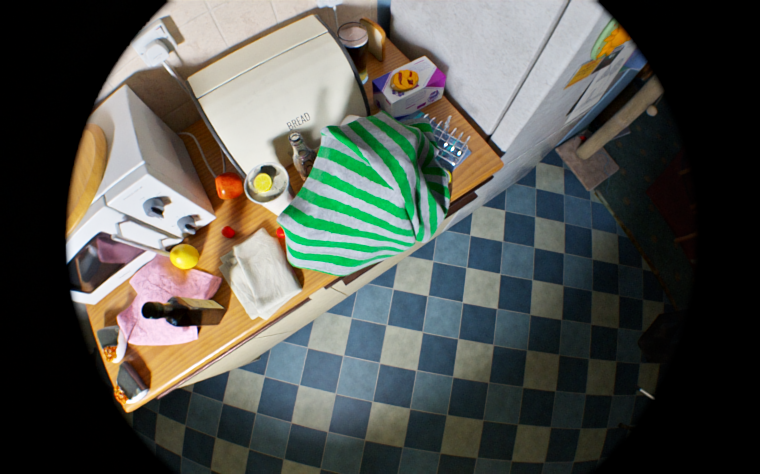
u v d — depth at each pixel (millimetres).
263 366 1433
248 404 1377
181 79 649
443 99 807
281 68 618
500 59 599
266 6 625
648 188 1733
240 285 641
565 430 1341
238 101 600
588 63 523
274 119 633
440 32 706
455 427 1358
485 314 1517
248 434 1334
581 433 1332
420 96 740
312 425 1356
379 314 1514
